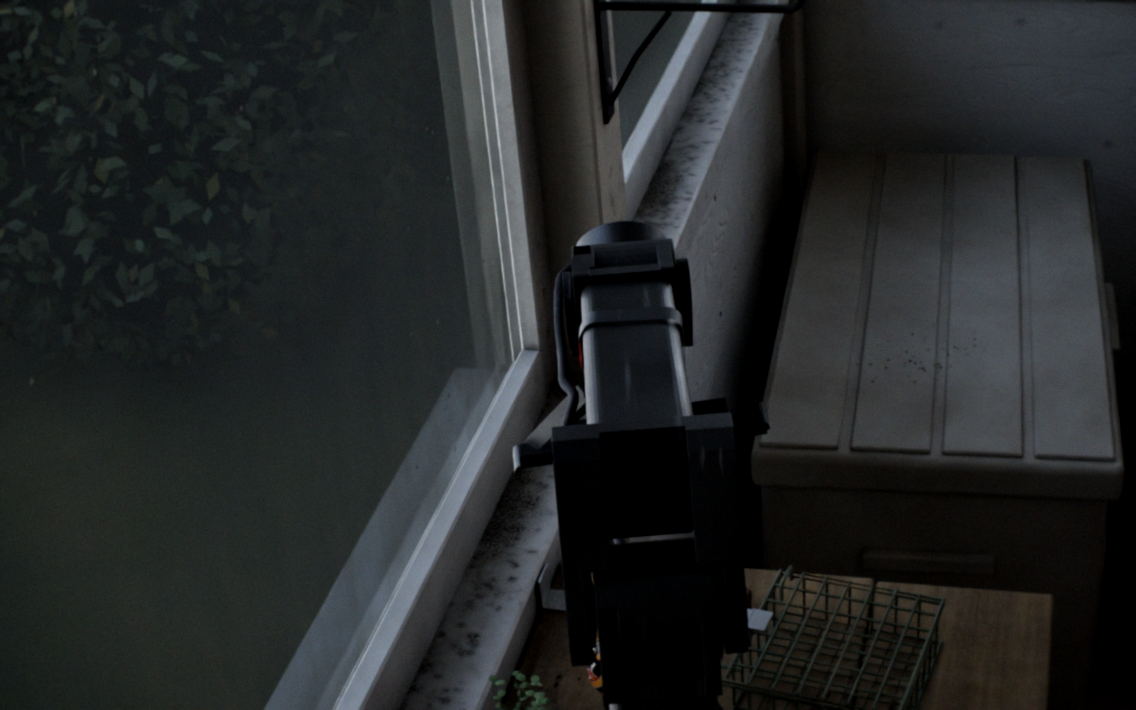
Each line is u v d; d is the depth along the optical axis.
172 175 0.959
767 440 2.053
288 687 1.158
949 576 2.092
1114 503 2.721
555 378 1.618
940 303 2.297
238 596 1.075
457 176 1.436
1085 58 2.658
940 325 2.250
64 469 0.866
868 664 1.298
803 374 2.168
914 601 1.355
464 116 1.443
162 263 0.955
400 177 1.308
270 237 1.091
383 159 1.272
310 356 1.165
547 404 1.590
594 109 1.488
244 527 1.079
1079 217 2.458
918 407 2.083
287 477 1.139
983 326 2.227
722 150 2.068
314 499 1.186
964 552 2.068
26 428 0.829
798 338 2.242
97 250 0.885
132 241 0.920
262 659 1.115
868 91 2.787
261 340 1.088
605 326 0.937
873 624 1.336
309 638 1.190
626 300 0.967
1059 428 2.017
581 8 1.436
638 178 1.901
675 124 2.075
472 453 1.436
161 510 0.971
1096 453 1.968
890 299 2.306
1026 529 2.031
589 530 0.811
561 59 1.465
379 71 1.252
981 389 2.103
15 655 0.827
